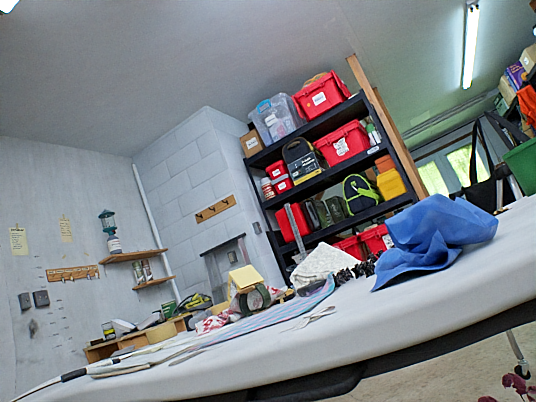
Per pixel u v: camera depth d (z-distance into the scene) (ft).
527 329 5.416
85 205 9.104
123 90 8.183
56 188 8.475
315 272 2.651
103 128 9.301
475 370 4.920
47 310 6.863
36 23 5.359
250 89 10.304
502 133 4.191
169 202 10.635
